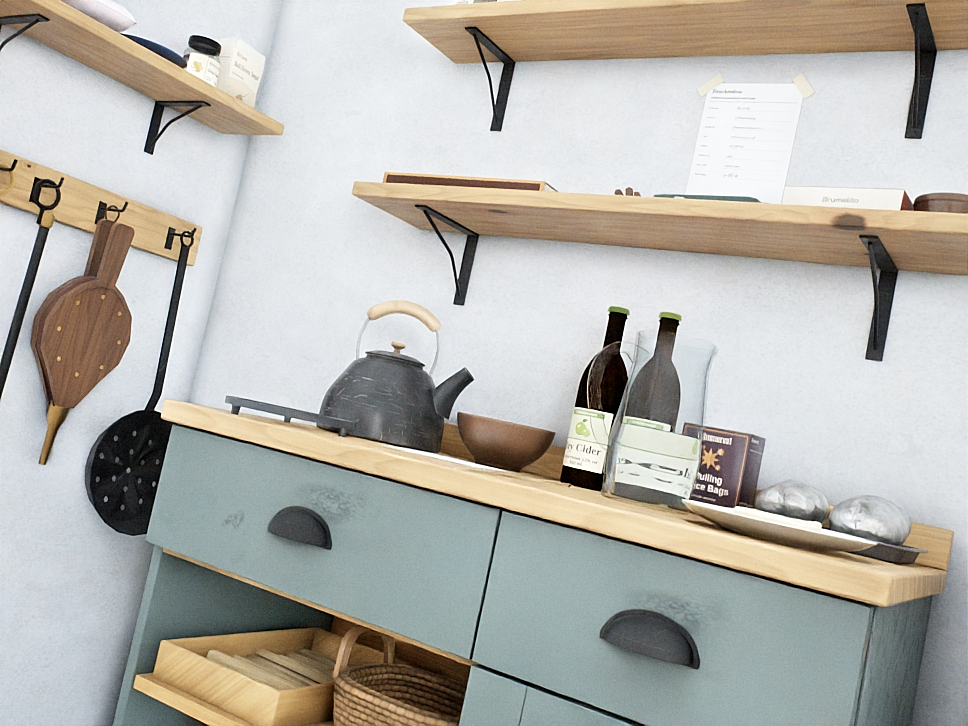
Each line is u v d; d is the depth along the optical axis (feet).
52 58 5.410
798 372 4.511
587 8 4.794
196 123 6.295
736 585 3.015
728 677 2.979
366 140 6.136
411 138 5.950
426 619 3.564
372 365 4.891
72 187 5.552
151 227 6.039
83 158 5.652
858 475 4.299
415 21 5.377
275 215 6.433
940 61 4.428
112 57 5.327
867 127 4.544
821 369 4.460
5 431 5.471
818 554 3.056
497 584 3.440
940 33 4.286
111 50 5.208
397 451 4.098
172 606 4.508
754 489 4.291
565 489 3.907
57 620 5.919
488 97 5.704
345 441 3.961
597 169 5.245
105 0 5.067
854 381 4.377
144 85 5.734
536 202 4.633
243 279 6.482
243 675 4.142
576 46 5.248
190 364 6.519
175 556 4.483
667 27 4.794
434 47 5.982
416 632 3.576
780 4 4.334
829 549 3.179
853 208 3.868
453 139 5.782
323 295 6.094
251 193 6.586
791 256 4.532
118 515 5.928
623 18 4.800
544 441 4.650
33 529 5.700
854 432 4.339
